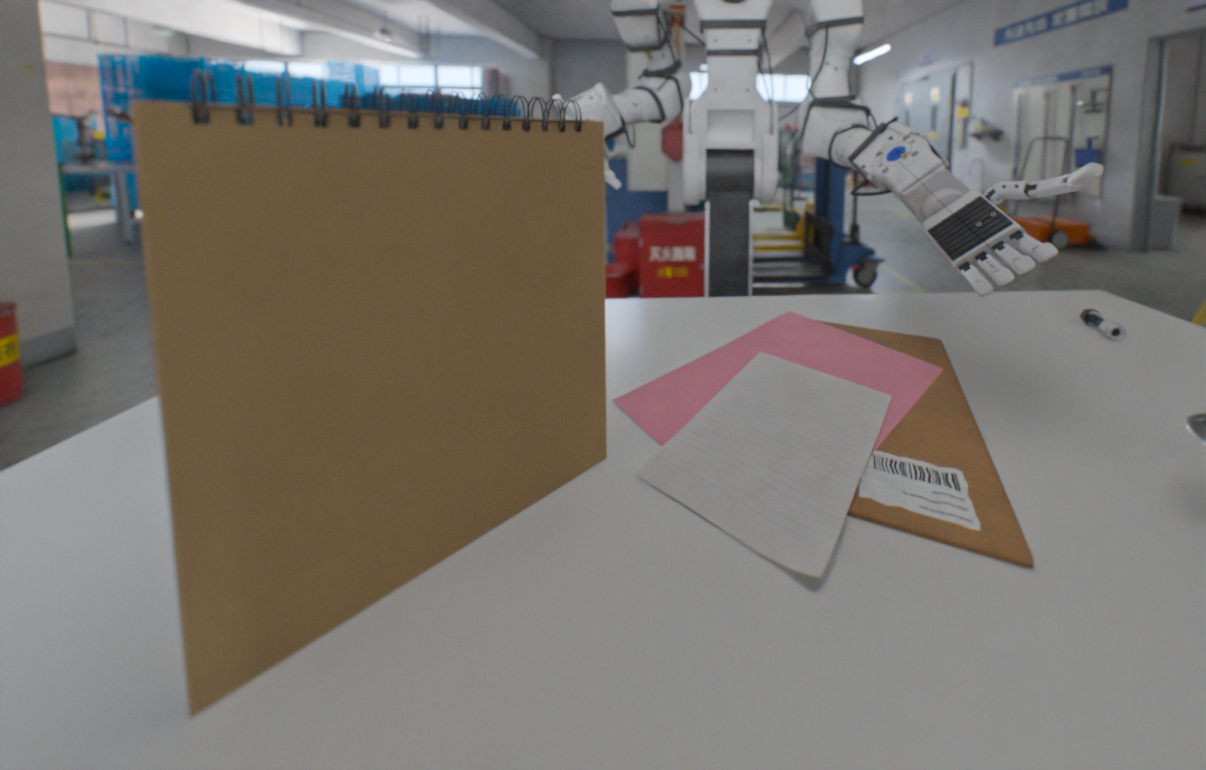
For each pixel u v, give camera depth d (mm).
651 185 2602
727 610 223
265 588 194
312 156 196
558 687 191
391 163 218
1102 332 544
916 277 3123
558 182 285
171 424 171
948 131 6461
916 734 177
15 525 266
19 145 1772
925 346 506
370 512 220
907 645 209
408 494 232
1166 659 204
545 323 284
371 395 218
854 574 243
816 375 439
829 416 374
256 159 183
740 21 888
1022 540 261
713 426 361
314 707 184
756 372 443
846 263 2935
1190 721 182
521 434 277
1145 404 404
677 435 352
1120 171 4003
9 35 1744
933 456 329
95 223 4614
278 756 169
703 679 195
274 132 187
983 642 210
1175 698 190
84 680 192
